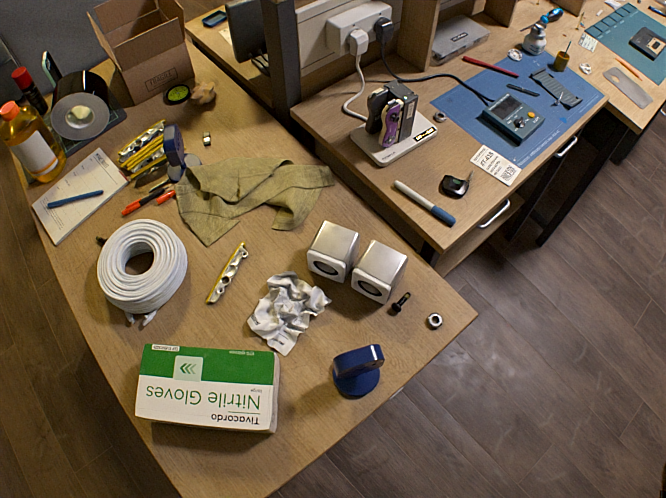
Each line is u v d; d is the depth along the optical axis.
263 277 0.773
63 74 1.420
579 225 1.689
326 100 0.927
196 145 0.921
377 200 0.913
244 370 0.629
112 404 1.343
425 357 0.704
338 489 1.234
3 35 1.166
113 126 0.954
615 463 1.223
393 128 0.799
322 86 0.962
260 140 0.925
